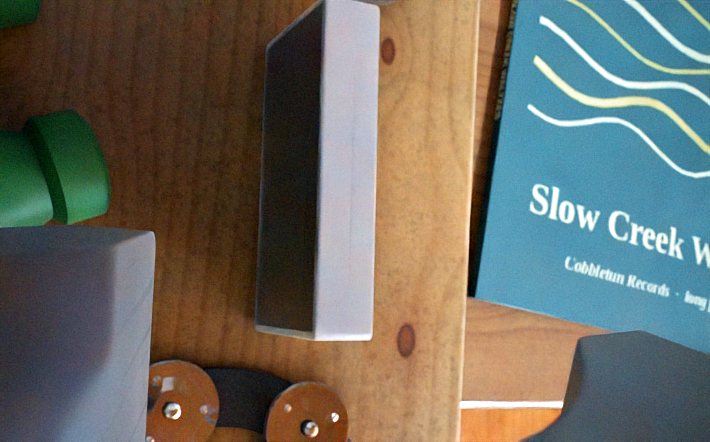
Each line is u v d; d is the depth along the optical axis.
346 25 0.279
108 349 0.094
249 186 0.328
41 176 0.251
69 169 0.253
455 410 0.368
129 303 0.103
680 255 0.518
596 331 0.484
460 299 0.376
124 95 0.306
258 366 0.323
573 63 0.487
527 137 0.462
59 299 0.083
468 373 0.434
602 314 0.478
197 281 0.313
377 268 0.355
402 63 0.373
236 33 0.332
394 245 0.361
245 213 0.326
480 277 0.435
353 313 0.269
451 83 0.386
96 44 0.303
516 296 0.446
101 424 0.096
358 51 0.281
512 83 0.461
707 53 0.553
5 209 0.243
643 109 0.514
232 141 0.327
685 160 0.530
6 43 0.287
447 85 0.385
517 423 1.299
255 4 0.338
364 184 0.277
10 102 0.286
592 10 0.500
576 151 0.481
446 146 0.381
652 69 0.522
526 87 0.466
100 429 0.096
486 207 0.445
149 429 0.292
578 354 0.074
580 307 0.470
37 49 0.292
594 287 0.477
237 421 0.312
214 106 0.324
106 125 0.302
